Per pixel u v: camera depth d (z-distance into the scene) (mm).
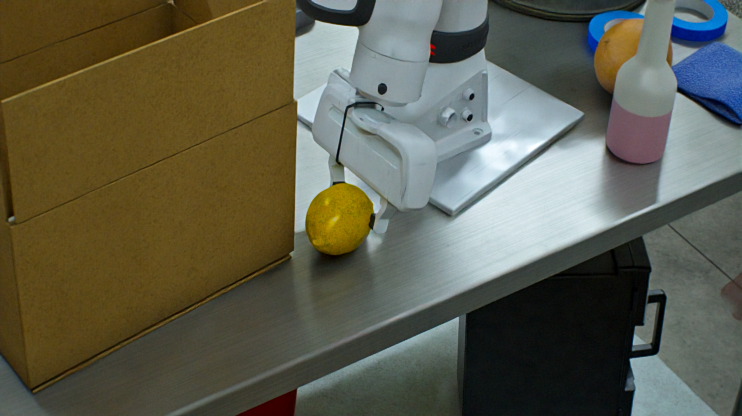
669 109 1731
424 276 1559
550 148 1781
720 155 1796
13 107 1191
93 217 1318
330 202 1540
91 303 1369
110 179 1312
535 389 2226
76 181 1282
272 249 1535
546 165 1750
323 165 1717
